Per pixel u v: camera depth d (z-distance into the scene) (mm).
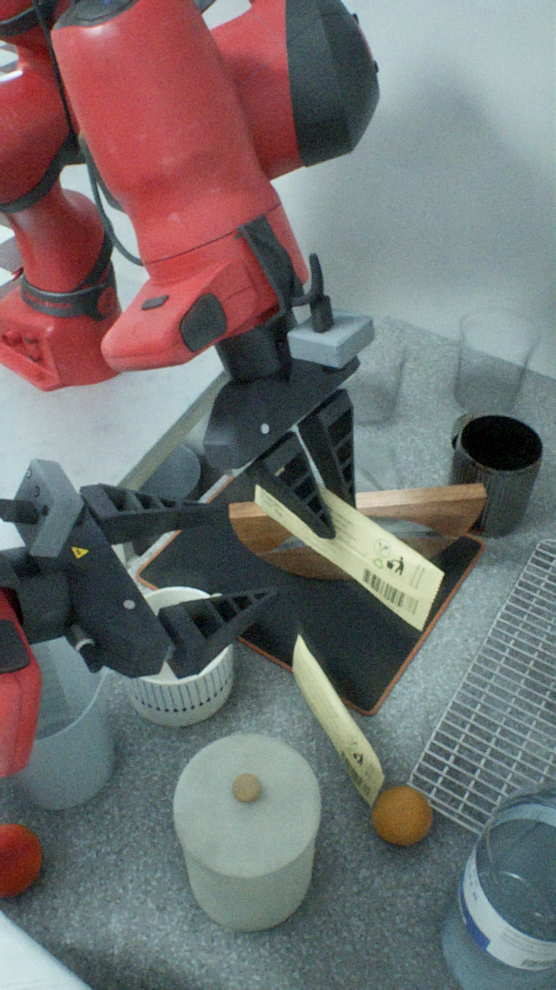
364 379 1182
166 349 440
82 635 439
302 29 491
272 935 699
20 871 693
